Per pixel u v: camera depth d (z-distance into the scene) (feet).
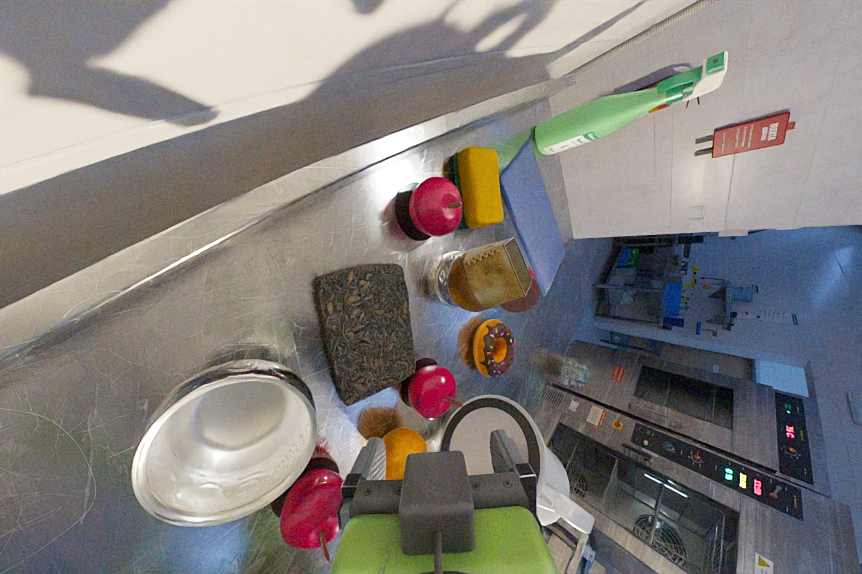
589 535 5.080
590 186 6.647
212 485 0.568
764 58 3.451
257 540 0.706
